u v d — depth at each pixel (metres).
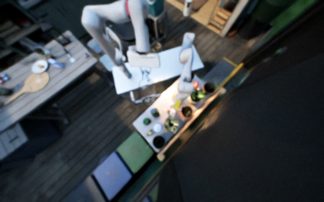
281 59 0.560
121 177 1.047
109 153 1.665
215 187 0.252
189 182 0.347
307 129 0.199
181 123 0.934
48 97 1.179
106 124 1.798
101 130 1.776
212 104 1.033
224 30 1.994
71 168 1.666
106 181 1.048
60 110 1.888
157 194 0.476
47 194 1.582
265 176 0.189
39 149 1.646
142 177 1.006
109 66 1.578
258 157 0.225
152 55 0.503
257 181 0.193
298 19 1.175
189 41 0.777
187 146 0.641
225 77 1.862
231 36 2.071
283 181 0.167
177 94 0.608
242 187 0.205
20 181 1.661
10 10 1.872
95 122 1.822
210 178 0.286
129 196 0.852
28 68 1.308
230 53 1.994
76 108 1.922
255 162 0.222
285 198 0.153
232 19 1.787
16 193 1.622
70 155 1.704
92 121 1.833
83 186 1.053
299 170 0.164
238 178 0.224
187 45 0.758
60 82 1.222
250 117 0.358
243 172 0.226
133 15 0.403
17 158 1.483
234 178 0.231
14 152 1.382
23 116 1.146
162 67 1.214
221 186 0.241
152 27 1.957
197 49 2.077
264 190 0.176
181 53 0.671
